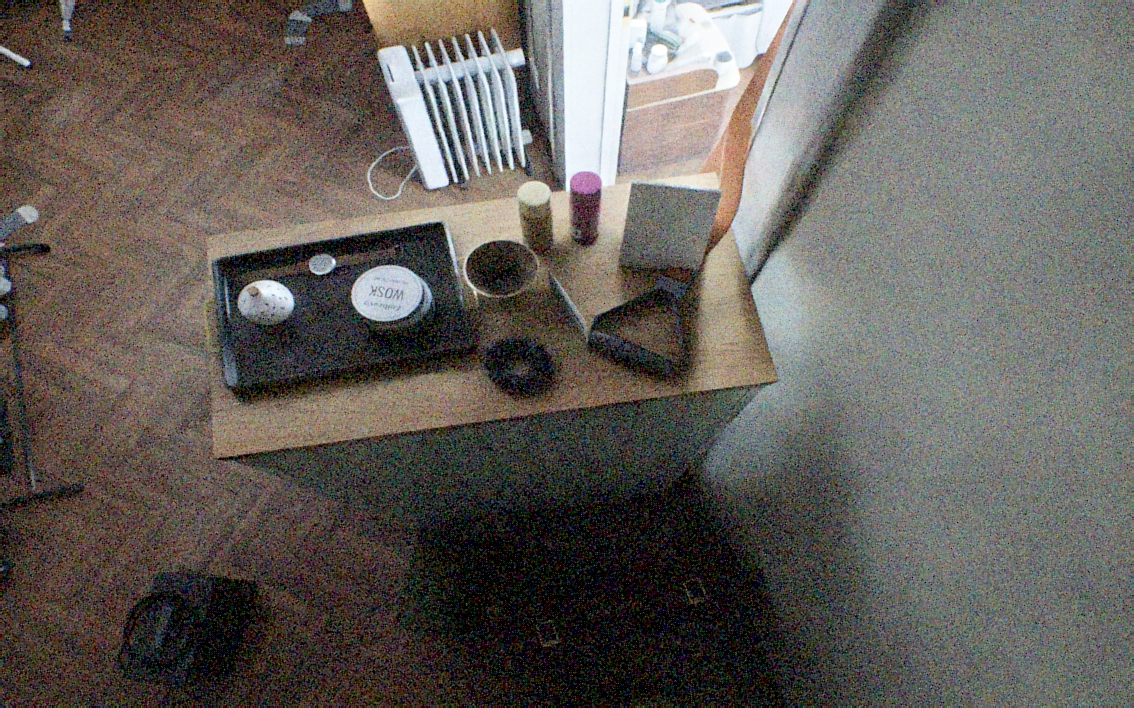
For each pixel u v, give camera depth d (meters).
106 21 3.223
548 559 2.440
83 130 3.031
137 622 2.385
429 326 1.158
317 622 2.380
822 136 0.921
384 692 2.309
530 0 2.402
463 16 2.496
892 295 0.932
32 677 2.332
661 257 1.168
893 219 0.875
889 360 0.993
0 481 2.544
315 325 1.160
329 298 1.176
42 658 2.351
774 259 1.242
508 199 1.241
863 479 1.196
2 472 2.530
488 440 1.250
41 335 2.726
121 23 3.218
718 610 1.979
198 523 2.490
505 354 1.130
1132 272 0.588
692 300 1.176
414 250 1.204
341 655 2.346
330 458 1.210
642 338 1.155
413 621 1.969
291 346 1.149
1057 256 0.655
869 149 0.875
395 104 2.338
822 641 1.700
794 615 1.851
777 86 0.994
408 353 1.143
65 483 2.540
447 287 1.181
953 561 1.008
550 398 1.123
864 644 1.444
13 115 3.059
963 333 0.820
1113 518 0.696
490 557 2.304
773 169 1.089
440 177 2.770
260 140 3.007
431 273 1.189
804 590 1.701
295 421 1.114
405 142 2.998
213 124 3.035
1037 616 0.865
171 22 3.218
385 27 2.452
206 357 2.691
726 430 1.881
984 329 0.784
